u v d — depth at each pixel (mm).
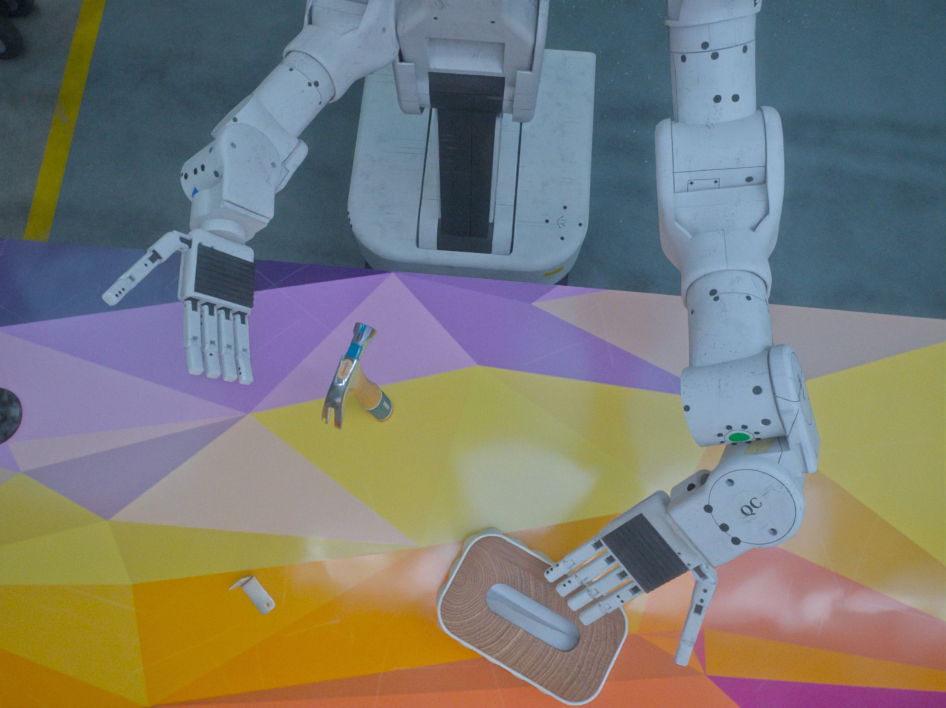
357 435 929
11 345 961
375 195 1396
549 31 1919
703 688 852
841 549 890
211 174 753
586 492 909
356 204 1392
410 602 879
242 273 759
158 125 1860
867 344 953
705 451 921
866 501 904
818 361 948
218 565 890
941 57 1895
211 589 884
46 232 1789
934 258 1757
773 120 664
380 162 1413
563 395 939
